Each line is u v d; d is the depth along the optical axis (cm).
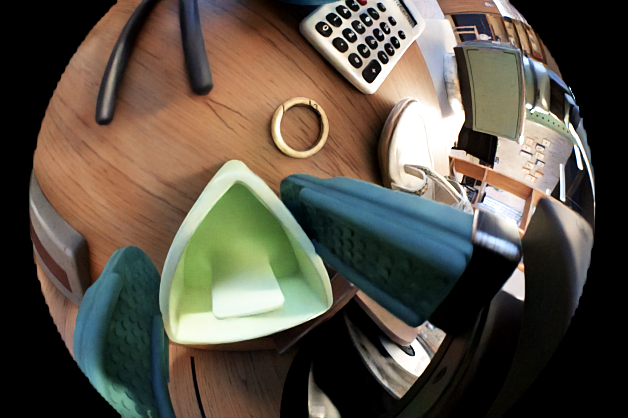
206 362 10.3
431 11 70.9
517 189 69.6
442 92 26.9
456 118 36.1
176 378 6.0
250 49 5.0
